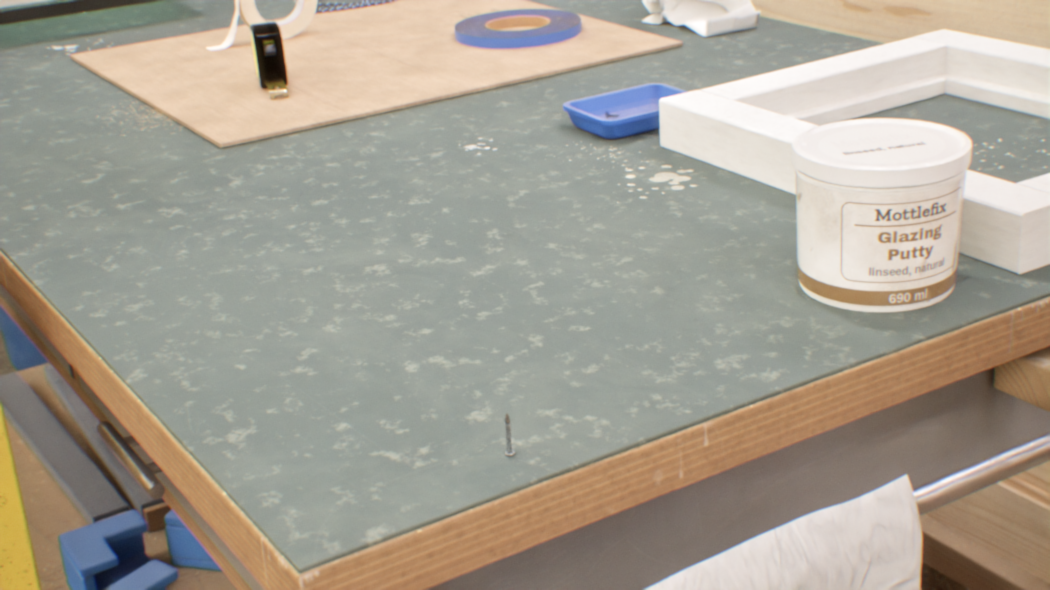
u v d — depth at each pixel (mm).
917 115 1370
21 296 1162
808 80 1345
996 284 1004
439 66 1638
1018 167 1219
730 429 865
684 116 1292
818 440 997
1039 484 1940
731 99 1304
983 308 970
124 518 1902
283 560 750
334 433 864
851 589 867
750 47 1647
